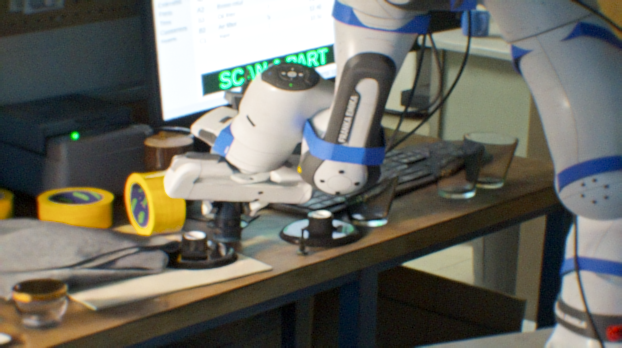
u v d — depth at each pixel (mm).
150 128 2431
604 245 1737
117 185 2414
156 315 1968
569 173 1639
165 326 1984
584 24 1665
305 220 2310
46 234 2059
